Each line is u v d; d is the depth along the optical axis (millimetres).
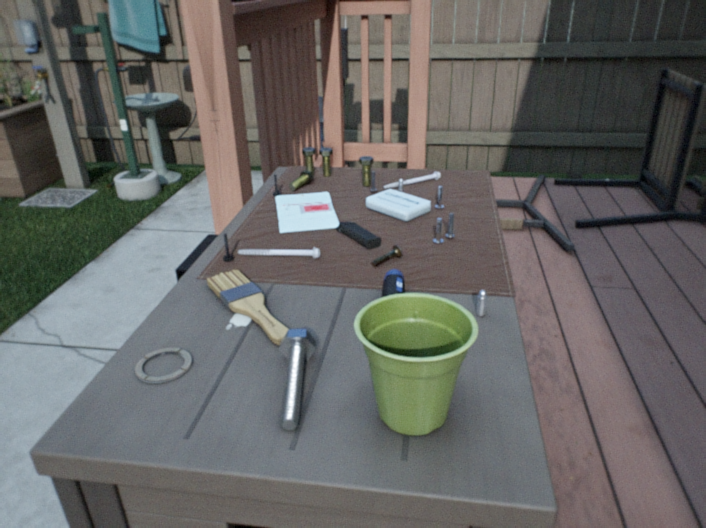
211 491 538
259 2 1497
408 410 536
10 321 2572
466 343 508
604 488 1168
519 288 1910
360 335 523
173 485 542
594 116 3904
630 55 3662
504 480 507
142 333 734
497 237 969
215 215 1482
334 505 519
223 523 579
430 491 498
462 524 505
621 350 1588
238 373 654
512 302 779
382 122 4153
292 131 2272
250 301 773
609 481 1185
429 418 544
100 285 2853
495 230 995
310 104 2566
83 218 3675
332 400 608
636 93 3798
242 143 1432
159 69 4232
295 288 829
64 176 4160
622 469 1210
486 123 4039
